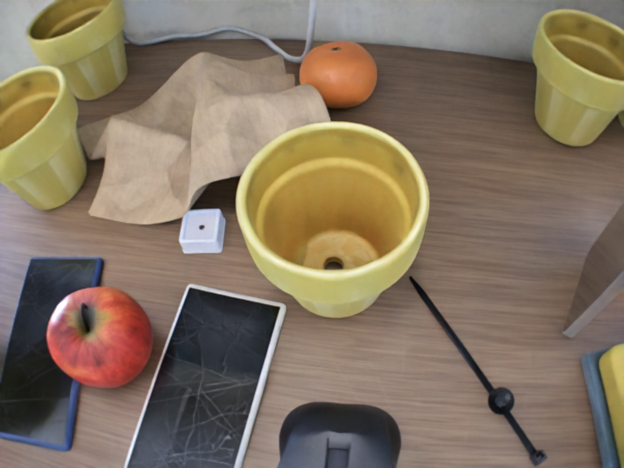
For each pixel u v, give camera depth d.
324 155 0.298
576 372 0.280
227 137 0.342
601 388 0.261
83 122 0.441
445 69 0.448
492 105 0.418
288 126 0.356
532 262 0.328
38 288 0.331
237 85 0.384
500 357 0.292
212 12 0.486
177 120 0.418
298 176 0.299
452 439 0.267
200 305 0.317
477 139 0.395
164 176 0.386
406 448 0.266
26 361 0.298
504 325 0.304
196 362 0.295
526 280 0.321
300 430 0.243
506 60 0.455
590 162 0.376
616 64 0.351
